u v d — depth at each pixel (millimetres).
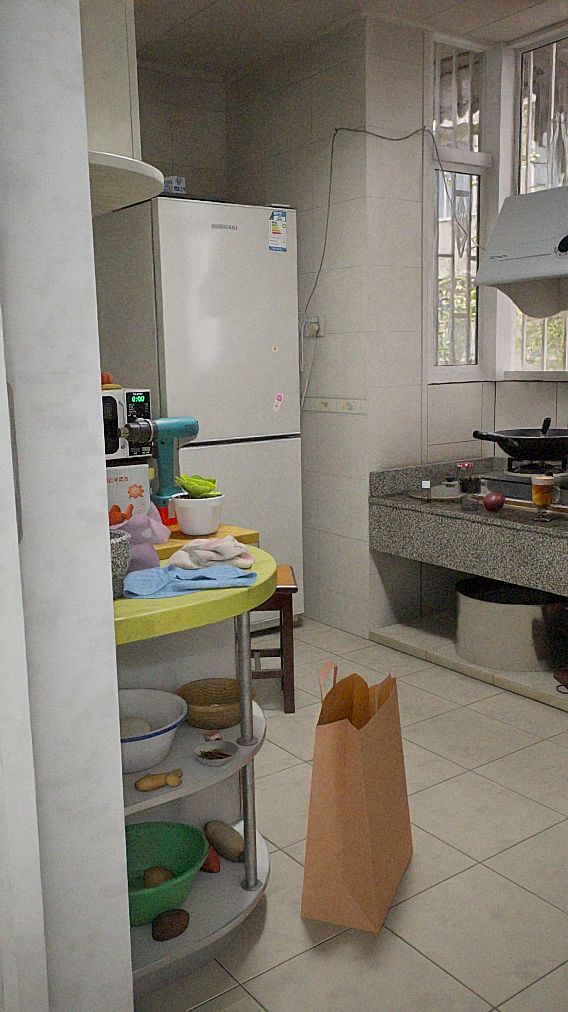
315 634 3798
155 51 3713
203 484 1990
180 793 1616
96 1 1734
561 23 3496
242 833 2050
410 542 3441
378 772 1885
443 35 3550
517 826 2244
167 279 3292
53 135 1230
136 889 1671
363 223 3454
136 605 1547
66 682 1336
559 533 2872
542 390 3774
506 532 3053
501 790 2427
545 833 2210
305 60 3622
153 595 1603
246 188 4047
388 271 3532
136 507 1739
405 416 3678
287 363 3653
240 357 3517
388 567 3722
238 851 1909
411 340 3648
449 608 3971
